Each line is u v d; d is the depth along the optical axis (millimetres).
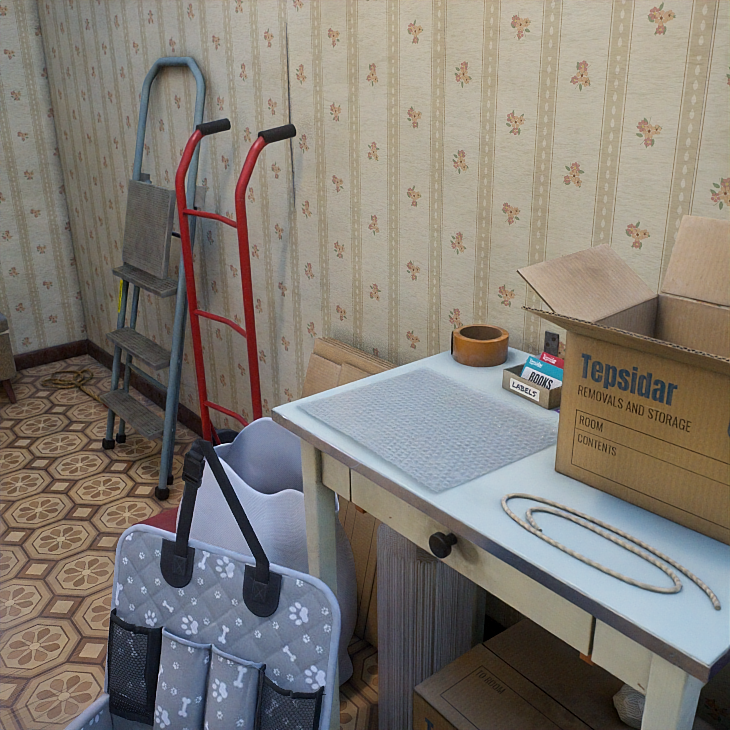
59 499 2395
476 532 912
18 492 2437
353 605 1568
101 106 2787
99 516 2302
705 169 1114
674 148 1143
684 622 753
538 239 1385
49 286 3406
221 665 1212
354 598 1571
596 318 999
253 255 2193
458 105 1454
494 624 1741
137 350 2391
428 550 1068
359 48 1630
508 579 951
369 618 1765
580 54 1226
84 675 1701
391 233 1698
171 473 2417
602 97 1215
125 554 1321
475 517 934
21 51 3068
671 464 896
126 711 1329
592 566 840
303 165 1894
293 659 1184
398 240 1686
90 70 2786
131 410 2479
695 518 891
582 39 1216
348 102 1702
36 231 3305
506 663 1309
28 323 3393
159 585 1291
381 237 1729
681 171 1143
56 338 3492
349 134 1727
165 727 1257
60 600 1942
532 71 1305
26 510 2338
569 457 1008
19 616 1886
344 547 1539
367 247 1777
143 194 2331
